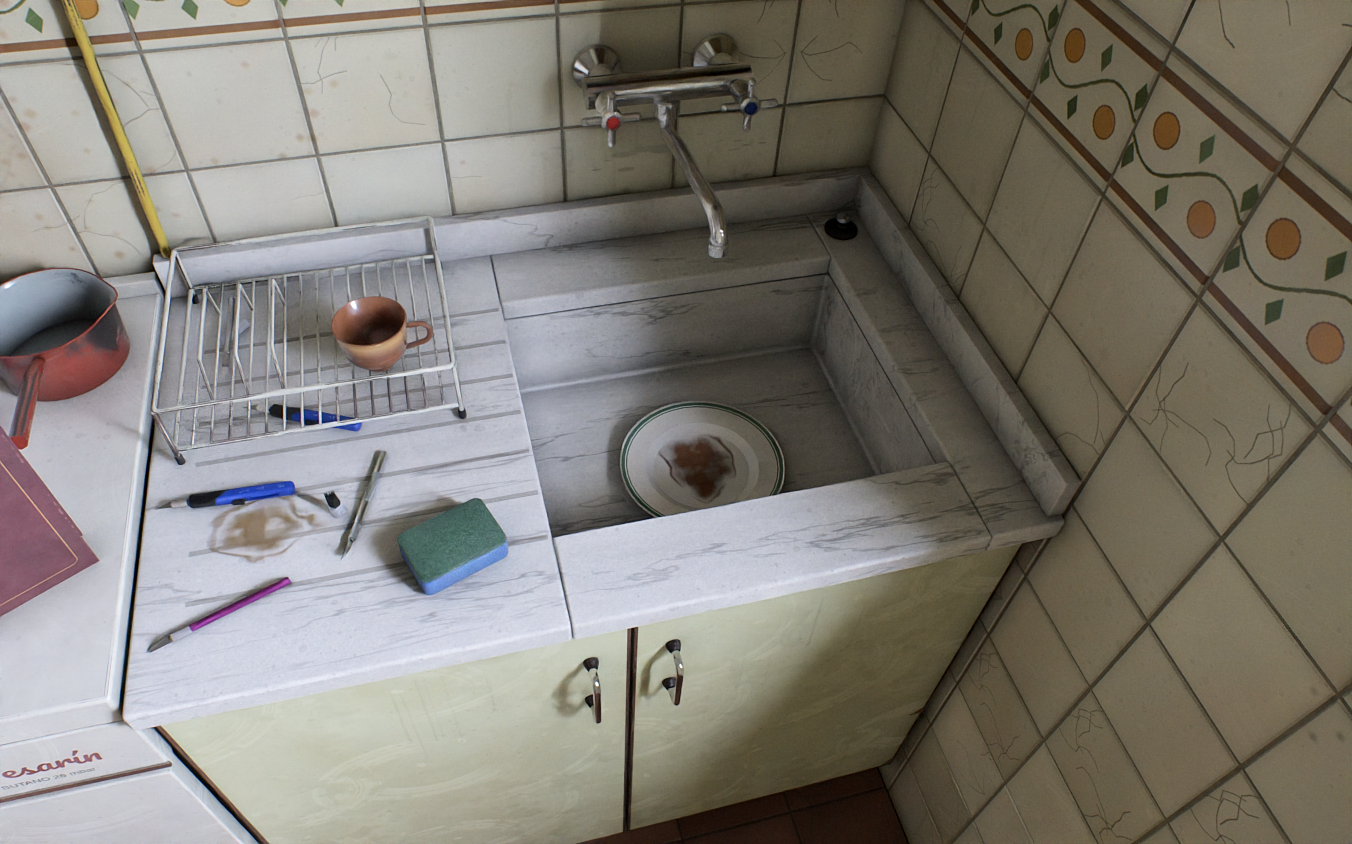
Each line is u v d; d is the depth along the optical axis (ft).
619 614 3.061
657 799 4.769
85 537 3.108
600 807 4.642
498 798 4.208
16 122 3.319
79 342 3.374
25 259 3.719
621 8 3.583
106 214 3.666
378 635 2.975
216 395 3.607
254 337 3.820
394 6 3.356
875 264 4.281
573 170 4.072
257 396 3.238
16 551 2.807
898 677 4.338
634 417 4.355
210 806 3.471
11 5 3.032
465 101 3.701
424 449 3.475
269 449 3.445
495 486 3.377
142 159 3.536
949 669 4.517
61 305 3.696
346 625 2.993
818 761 4.970
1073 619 3.437
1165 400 2.789
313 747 3.383
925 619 3.912
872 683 4.310
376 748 3.517
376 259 4.070
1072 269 3.110
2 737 2.756
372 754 3.547
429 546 3.078
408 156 3.821
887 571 3.300
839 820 5.450
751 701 4.097
